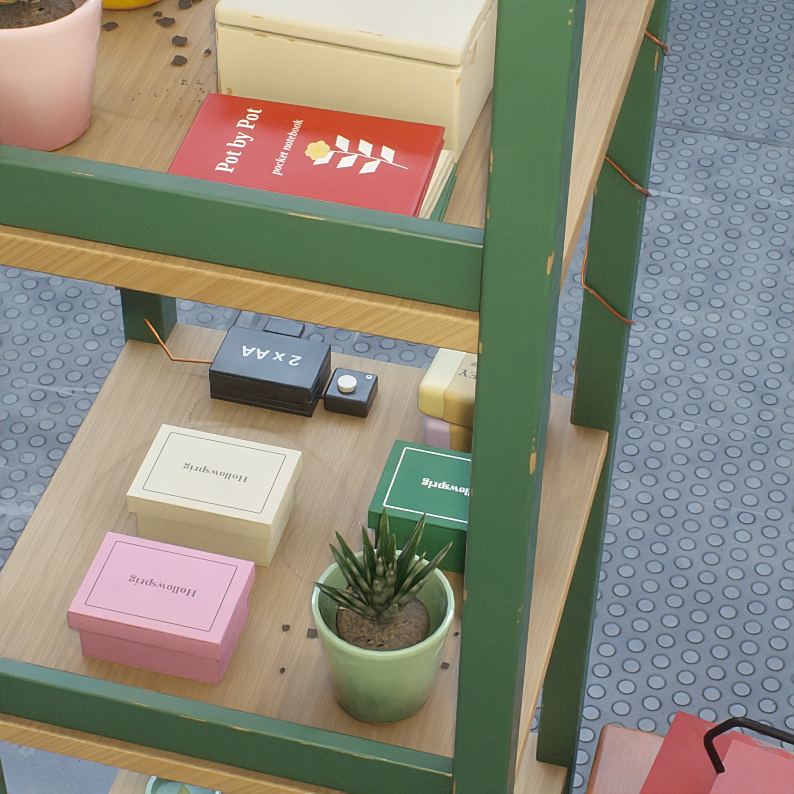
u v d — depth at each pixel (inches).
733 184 109.19
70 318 100.39
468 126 35.71
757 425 95.70
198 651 43.26
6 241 33.92
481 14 34.79
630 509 91.61
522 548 35.44
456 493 46.21
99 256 33.60
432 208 33.84
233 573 44.34
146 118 36.29
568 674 56.42
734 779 46.77
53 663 44.45
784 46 119.27
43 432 94.55
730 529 90.81
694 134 112.43
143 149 35.62
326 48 34.54
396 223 32.02
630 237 45.95
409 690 42.41
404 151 33.90
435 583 42.84
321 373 50.30
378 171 33.49
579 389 49.37
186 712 41.81
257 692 43.97
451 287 32.35
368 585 41.90
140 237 33.36
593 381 49.08
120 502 48.00
